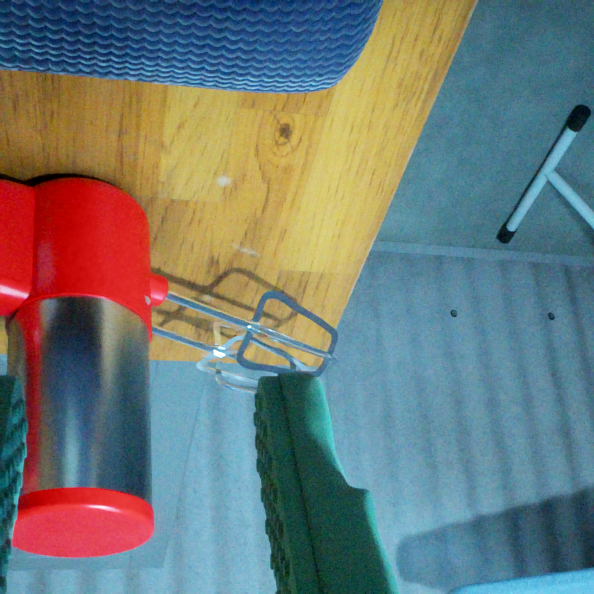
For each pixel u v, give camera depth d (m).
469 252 2.142
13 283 0.476
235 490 1.794
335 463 0.158
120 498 0.449
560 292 2.171
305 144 0.508
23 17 0.360
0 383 0.164
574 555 1.920
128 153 0.502
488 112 1.771
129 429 0.468
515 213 2.024
